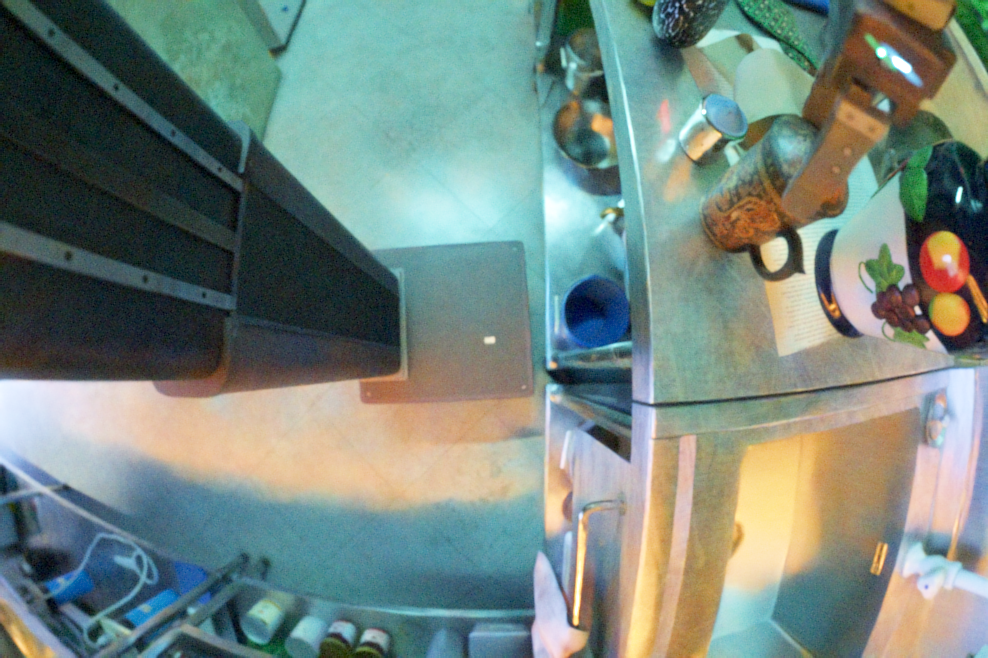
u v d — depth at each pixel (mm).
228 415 1127
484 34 1307
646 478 303
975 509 205
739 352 312
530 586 1068
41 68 70
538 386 1147
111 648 372
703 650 281
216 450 1111
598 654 374
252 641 791
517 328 922
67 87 92
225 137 251
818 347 313
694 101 344
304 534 1082
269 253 329
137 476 1087
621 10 360
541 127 1079
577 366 731
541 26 1027
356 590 1060
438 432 1129
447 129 1248
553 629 383
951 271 134
